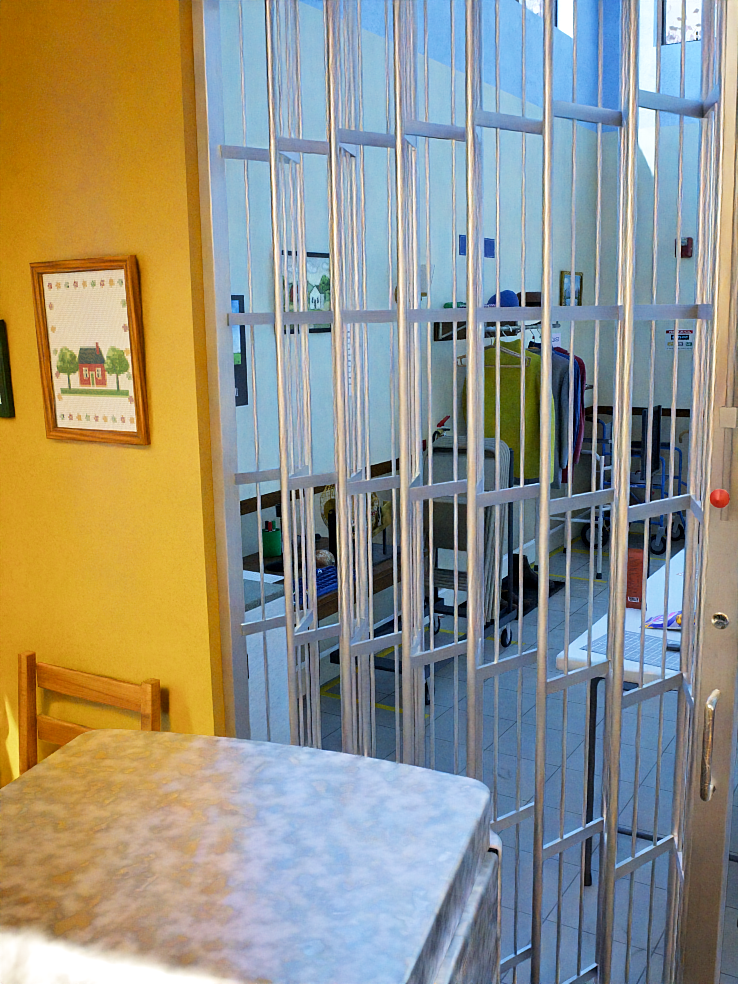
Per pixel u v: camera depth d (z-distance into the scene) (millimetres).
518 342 5232
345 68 1821
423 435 5160
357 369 1981
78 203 2004
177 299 1905
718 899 1566
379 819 1373
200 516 1969
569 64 6516
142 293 1951
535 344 5695
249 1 3689
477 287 1757
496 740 1827
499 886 1478
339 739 3907
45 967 1093
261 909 1166
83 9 1911
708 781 1493
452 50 1704
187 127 1836
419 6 4773
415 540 1916
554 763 3655
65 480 2164
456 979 1207
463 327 5095
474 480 1694
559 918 1819
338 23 1748
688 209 6836
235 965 1063
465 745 3828
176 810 1408
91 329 2027
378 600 4895
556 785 3484
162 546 2039
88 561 2168
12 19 2019
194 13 1814
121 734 1671
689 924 1600
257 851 1295
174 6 1792
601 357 7349
